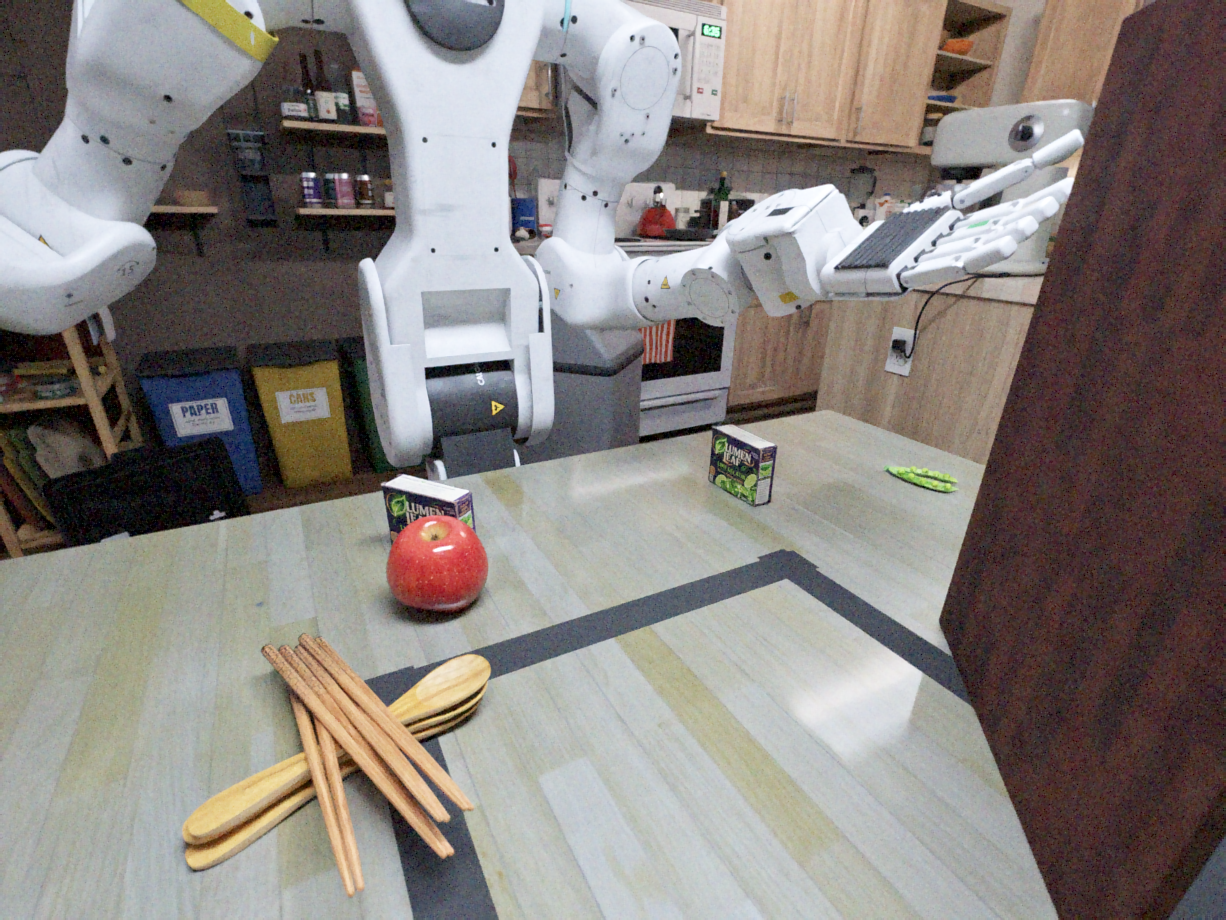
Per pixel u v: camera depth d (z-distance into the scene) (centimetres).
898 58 312.6
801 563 57.6
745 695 41.8
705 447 85.6
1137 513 26.6
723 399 298.2
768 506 68.8
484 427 79.2
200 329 233.9
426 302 71.4
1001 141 132.5
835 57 293.4
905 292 46.0
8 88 186.5
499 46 60.5
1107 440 29.5
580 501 69.1
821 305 311.7
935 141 144.6
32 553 190.9
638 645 46.4
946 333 142.0
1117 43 32.8
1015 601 36.9
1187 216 25.7
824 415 100.2
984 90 361.3
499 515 65.6
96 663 43.5
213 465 179.6
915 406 152.6
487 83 61.6
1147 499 26.1
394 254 68.6
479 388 77.2
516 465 83.3
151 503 166.8
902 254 45.1
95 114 54.1
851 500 70.6
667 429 287.4
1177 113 27.1
